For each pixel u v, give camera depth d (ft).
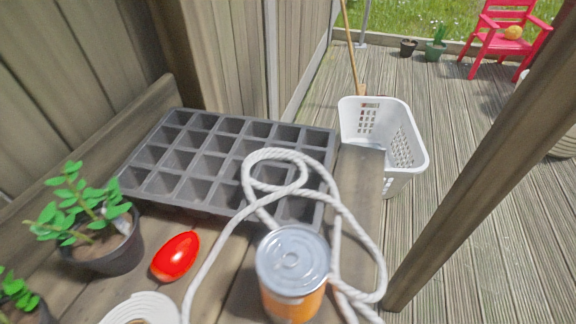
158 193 1.513
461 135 6.013
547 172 5.289
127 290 1.227
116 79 1.666
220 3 2.578
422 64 8.140
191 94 2.036
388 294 3.431
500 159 1.687
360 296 1.148
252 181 1.394
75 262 1.057
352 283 1.253
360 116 6.135
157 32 1.762
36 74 1.261
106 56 1.572
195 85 1.967
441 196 4.894
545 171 5.318
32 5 1.201
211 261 1.277
